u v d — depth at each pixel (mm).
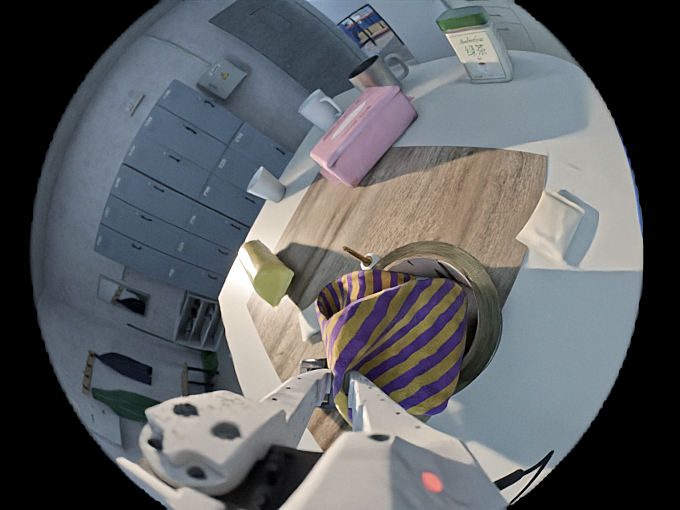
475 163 192
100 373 1077
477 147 196
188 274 1880
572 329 86
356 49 2115
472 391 124
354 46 2082
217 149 1679
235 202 1951
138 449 724
